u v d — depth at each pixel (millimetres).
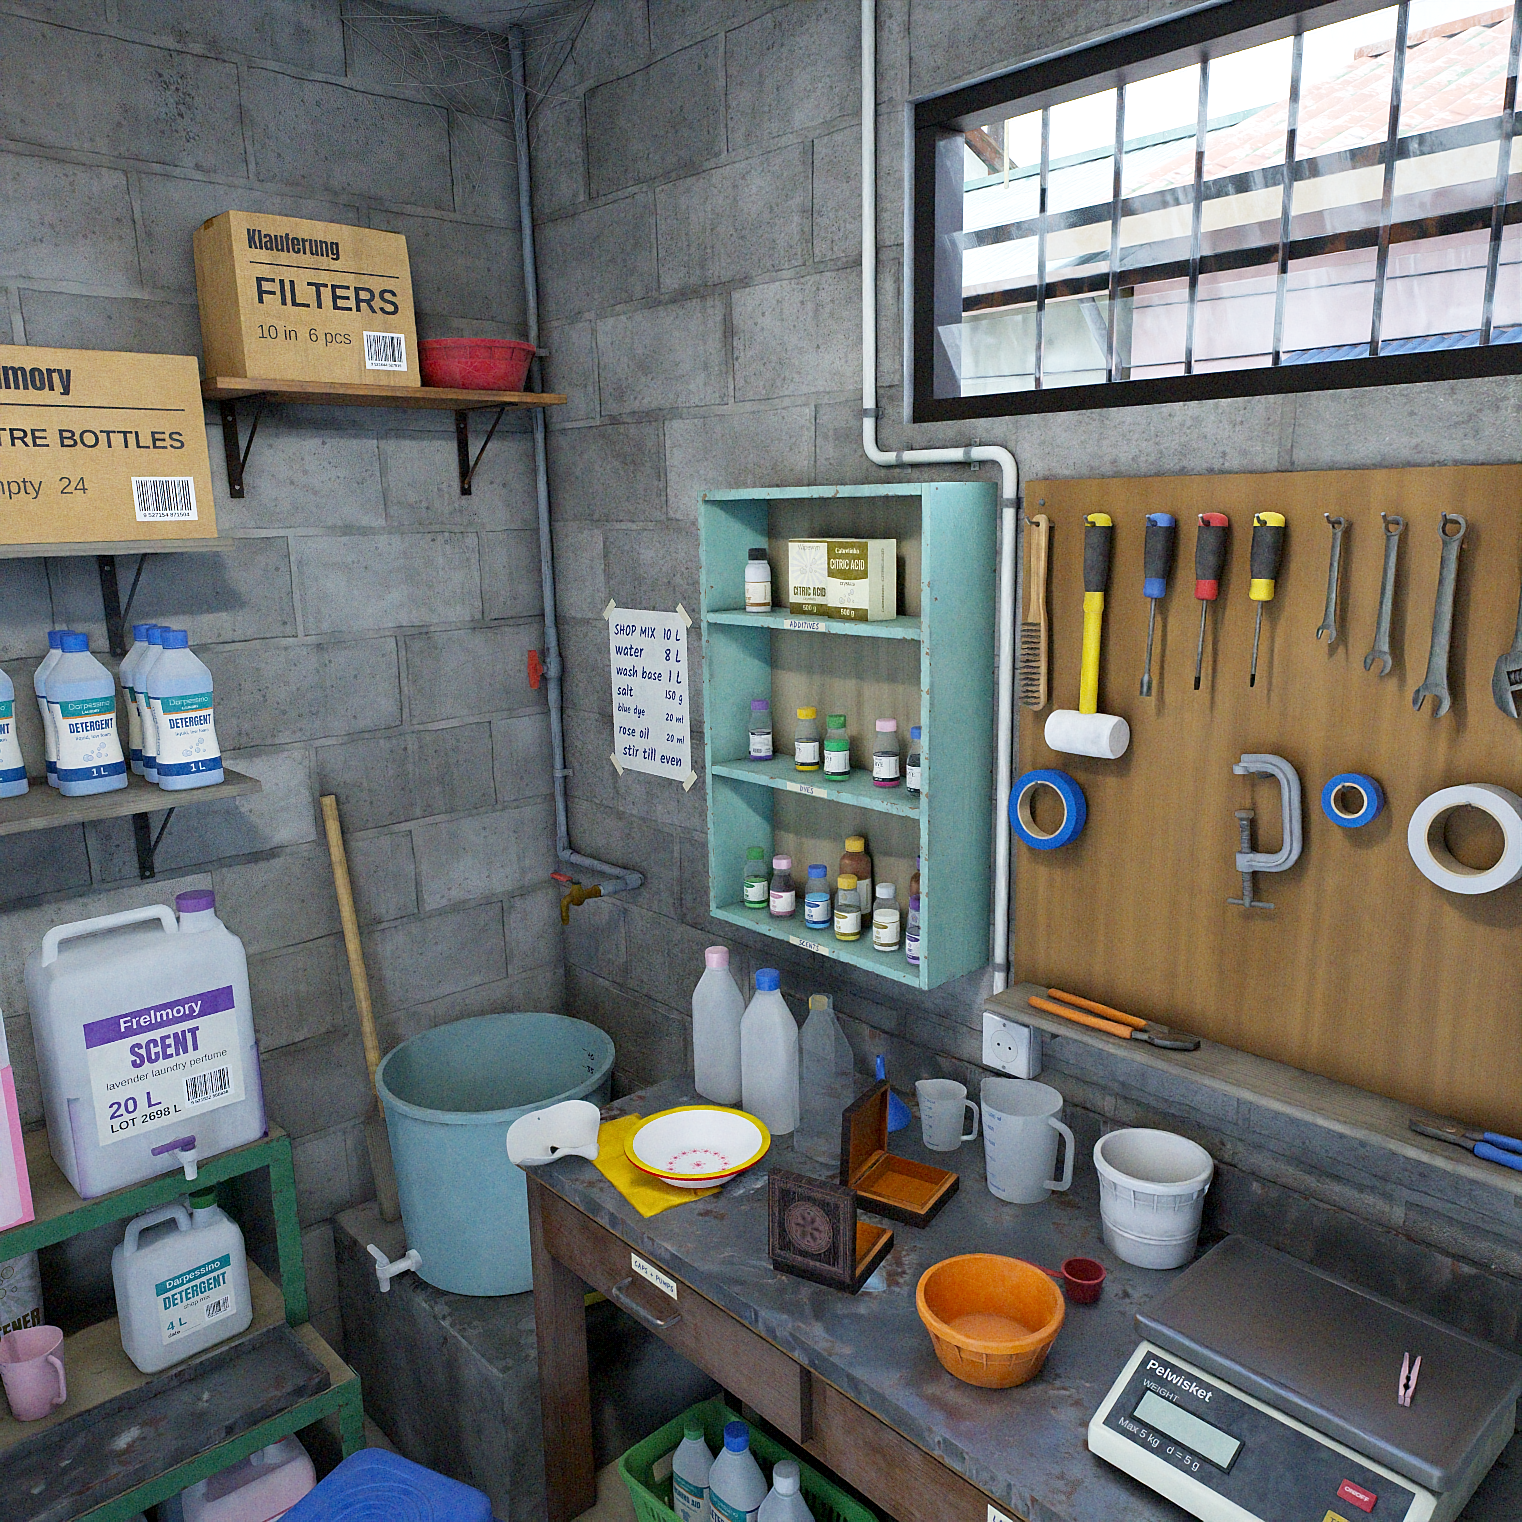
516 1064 2628
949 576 1753
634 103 2247
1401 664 1412
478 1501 1793
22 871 2112
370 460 2419
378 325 2161
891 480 1944
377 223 2365
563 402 2416
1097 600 1639
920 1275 1612
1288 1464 1202
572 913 2838
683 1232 1717
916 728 1849
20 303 1998
